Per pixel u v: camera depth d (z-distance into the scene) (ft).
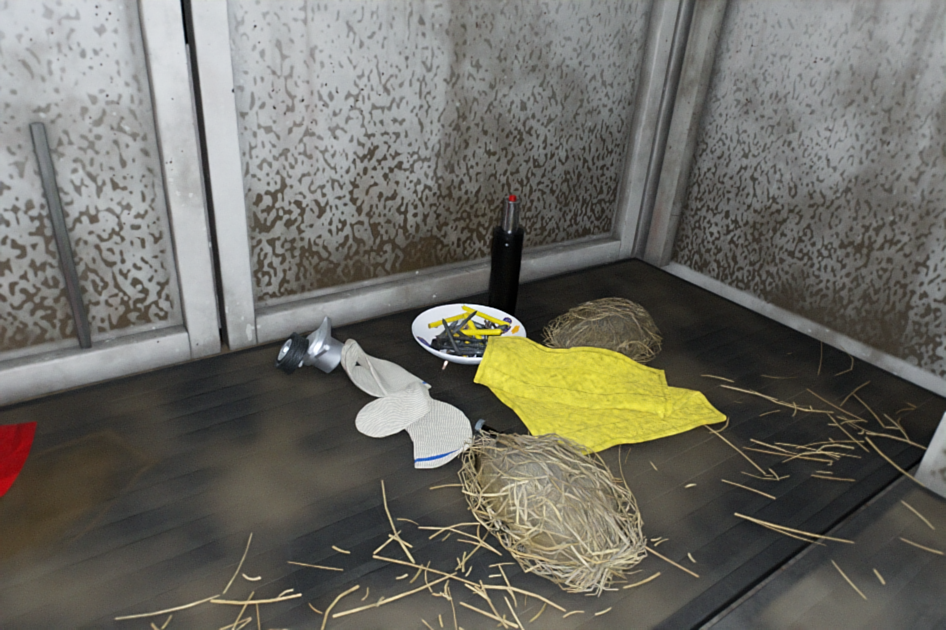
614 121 4.475
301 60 3.093
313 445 2.714
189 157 2.887
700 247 4.782
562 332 3.505
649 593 2.152
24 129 2.579
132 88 2.737
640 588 2.167
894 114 3.570
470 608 2.052
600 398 3.086
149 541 2.202
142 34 2.664
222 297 3.273
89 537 2.199
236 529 2.271
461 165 3.881
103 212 2.865
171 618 1.942
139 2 2.587
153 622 1.926
